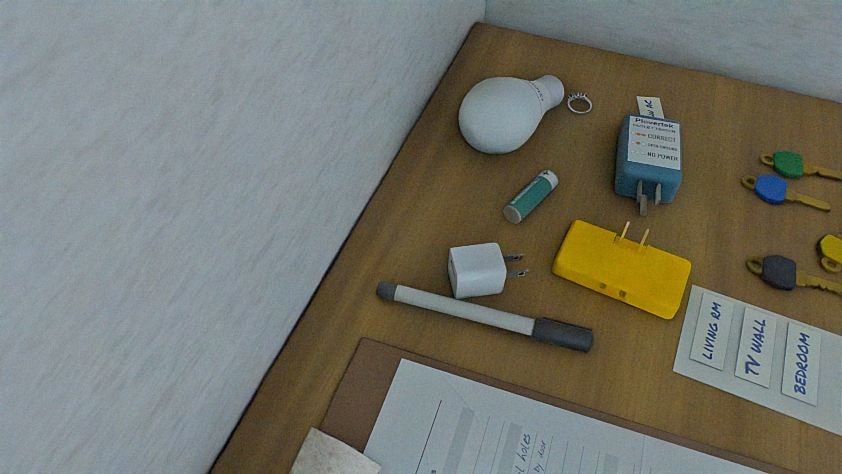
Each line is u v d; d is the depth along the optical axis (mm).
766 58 562
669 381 361
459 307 379
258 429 341
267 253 322
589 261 399
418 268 411
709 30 563
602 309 392
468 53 564
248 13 244
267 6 255
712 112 515
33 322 185
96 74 181
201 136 238
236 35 241
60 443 212
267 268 327
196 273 263
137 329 235
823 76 555
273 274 336
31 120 165
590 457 328
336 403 347
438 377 357
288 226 336
